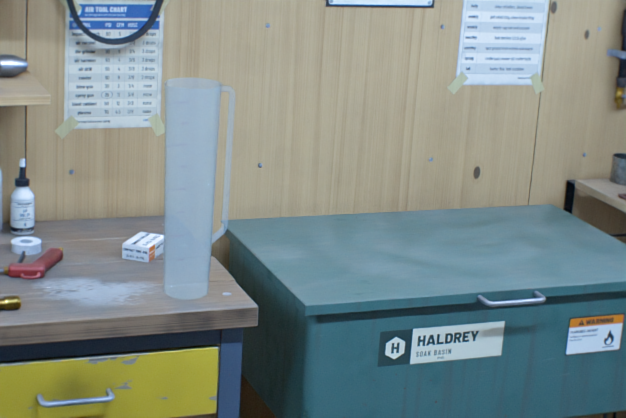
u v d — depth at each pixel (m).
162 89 2.725
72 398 2.272
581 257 2.724
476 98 2.997
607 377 2.671
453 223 2.901
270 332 2.589
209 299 2.333
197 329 2.287
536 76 3.036
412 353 2.483
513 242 2.794
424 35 2.905
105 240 2.612
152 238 2.545
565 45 3.042
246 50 2.766
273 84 2.810
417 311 2.461
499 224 2.916
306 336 2.407
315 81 2.843
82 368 2.263
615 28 3.077
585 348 2.628
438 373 2.518
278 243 2.685
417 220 2.905
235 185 2.845
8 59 2.511
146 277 2.421
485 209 3.025
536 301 2.478
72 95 2.659
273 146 2.851
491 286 2.514
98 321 2.216
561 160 3.128
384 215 2.926
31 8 2.580
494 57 2.983
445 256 2.673
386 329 2.447
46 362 2.236
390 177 2.975
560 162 3.128
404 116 2.944
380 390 2.481
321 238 2.735
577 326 2.605
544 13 2.997
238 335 2.352
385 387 2.483
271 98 2.818
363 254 2.652
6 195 2.670
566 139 3.116
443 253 2.691
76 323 2.203
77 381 2.266
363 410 2.481
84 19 2.624
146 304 2.289
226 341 2.346
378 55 2.879
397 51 2.892
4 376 2.215
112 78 2.679
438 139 2.992
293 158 2.876
